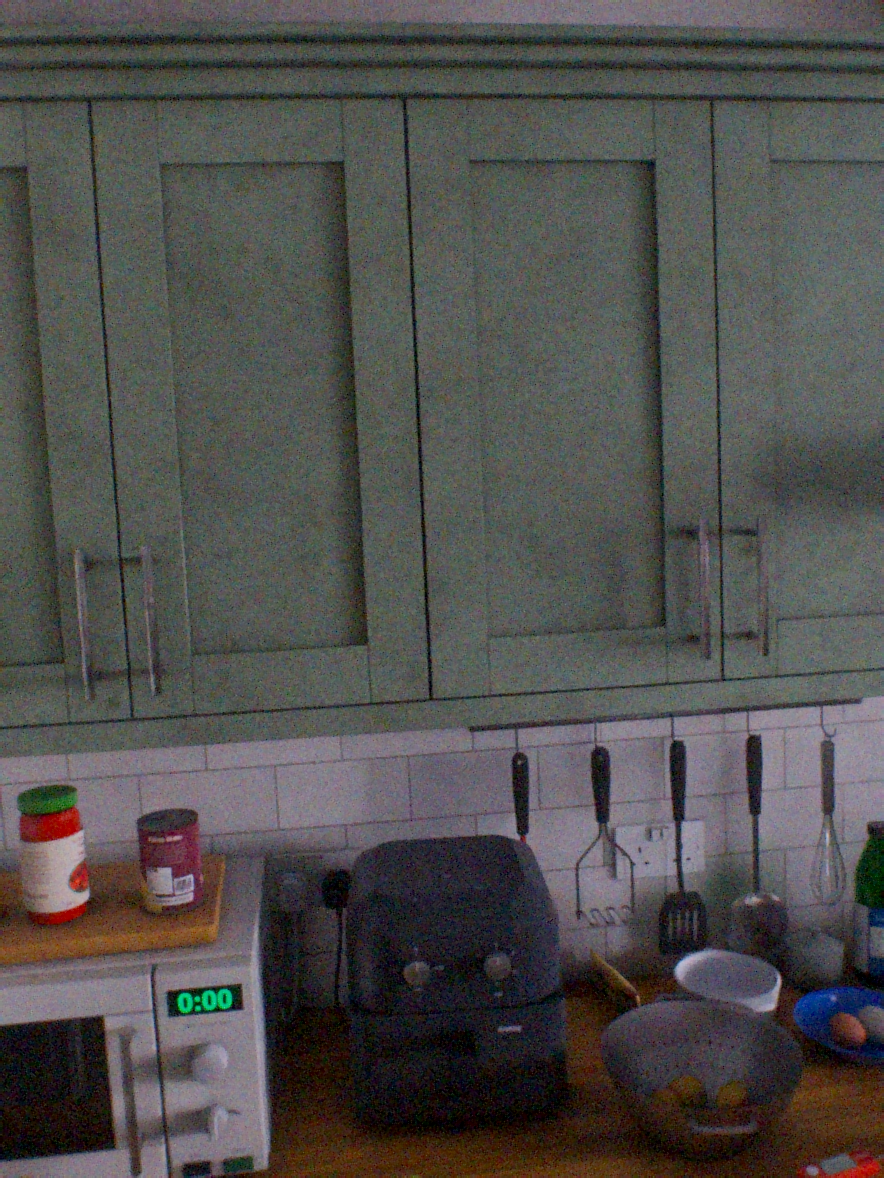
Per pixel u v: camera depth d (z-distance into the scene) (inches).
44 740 46.00
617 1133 48.34
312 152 44.91
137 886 52.00
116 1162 44.83
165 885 48.14
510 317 46.95
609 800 59.02
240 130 44.46
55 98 43.35
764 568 47.43
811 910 64.65
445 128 45.48
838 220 48.34
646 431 48.22
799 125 47.36
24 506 45.22
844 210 48.32
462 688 48.05
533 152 46.05
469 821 61.39
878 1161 45.31
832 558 49.94
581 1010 59.89
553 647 48.39
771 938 64.50
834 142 47.64
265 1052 48.54
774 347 48.57
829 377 49.03
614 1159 46.46
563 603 48.56
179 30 42.11
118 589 45.75
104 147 43.86
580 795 62.06
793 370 48.79
